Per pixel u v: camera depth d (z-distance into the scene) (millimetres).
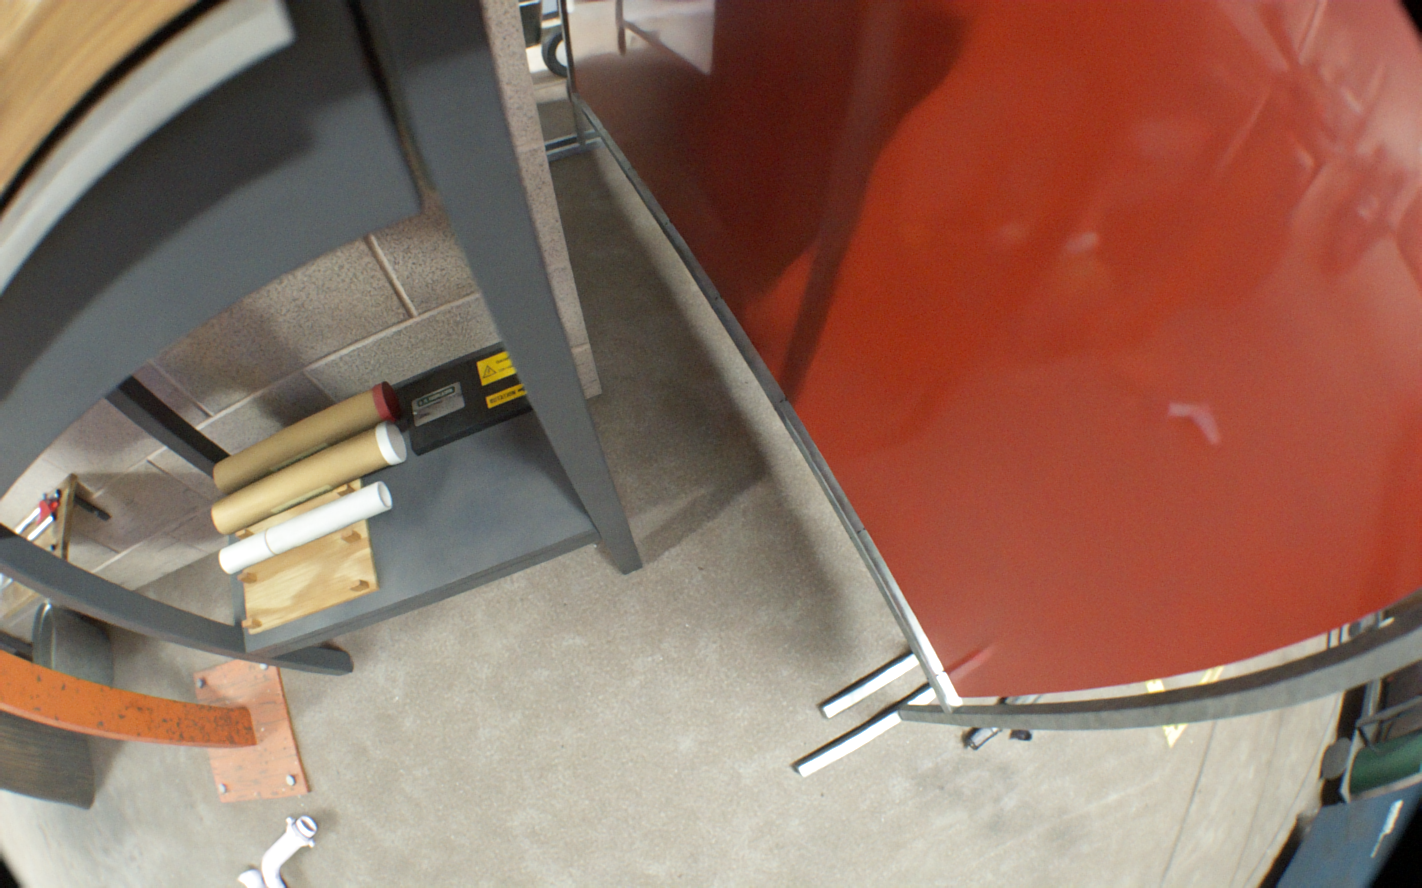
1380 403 68
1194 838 464
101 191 82
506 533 571
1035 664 375
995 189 275
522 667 756
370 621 538
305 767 610
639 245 1243
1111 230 207
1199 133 130
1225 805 480
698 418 998
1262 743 531
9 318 67
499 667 753
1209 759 565
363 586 506
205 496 671
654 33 644
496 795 641
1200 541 196
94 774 390
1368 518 77
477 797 636
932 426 440
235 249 145
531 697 731
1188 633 207
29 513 345
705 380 1042
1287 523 133
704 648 784
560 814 634
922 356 420
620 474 936
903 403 472
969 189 296
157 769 498
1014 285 294
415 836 582
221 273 148
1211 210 142
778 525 892
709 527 889
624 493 917
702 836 625
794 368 680
